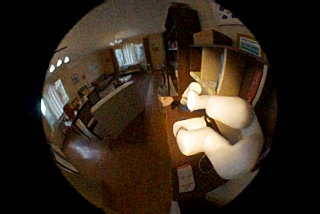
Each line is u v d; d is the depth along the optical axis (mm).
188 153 206
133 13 714
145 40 3417
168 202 426
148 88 2934
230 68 225
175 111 820
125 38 2963
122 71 4445
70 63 1271
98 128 1637
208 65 422
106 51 3554
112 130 1294
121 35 2220
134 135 1463
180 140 242
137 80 3854
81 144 1163
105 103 1114
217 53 342
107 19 531
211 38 236
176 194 238
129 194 529
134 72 4138
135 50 3939
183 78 915
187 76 893
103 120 1114
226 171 62
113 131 1315
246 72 193
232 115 118
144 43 3623
